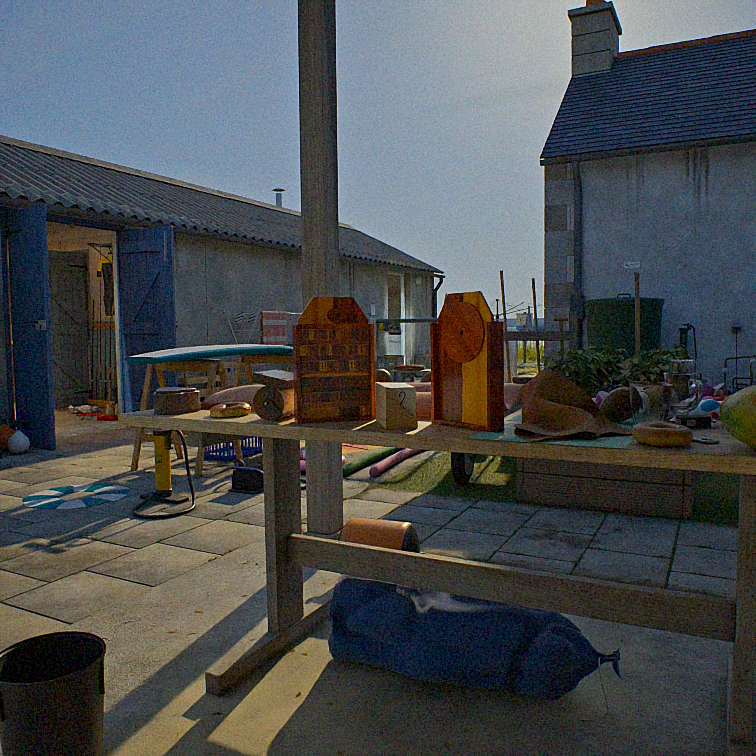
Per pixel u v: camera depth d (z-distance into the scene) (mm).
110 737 1579
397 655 1793
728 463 1091
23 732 1336
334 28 2806
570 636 1692
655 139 7212
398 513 3520
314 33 2734
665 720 1622
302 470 4489
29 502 3787
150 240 6681
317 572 2674
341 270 10800
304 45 2760
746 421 1088
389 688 1797
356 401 1574
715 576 2565
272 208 12155
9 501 3830
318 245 2795
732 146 6912
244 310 8639
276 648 1984
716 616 1490
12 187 5735
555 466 3605
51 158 7820
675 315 7287
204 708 1704
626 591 1578
